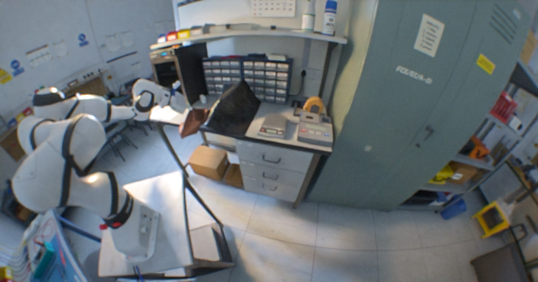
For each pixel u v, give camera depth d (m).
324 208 1.224
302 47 0.855
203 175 1.442
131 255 0.245
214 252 0.724
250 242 0.988
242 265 0.843
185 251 0.311
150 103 0.508
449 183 0.777
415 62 0.358
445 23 0.213
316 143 0.641
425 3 0.210
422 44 0.305
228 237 1.006
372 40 0.377
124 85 1.705
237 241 0.987
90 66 1.062
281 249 0.951
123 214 0.253
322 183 0.979
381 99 0.504
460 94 0.328
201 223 1.072
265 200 1.291
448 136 0.467
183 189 0.483
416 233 0.890
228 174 1.390
